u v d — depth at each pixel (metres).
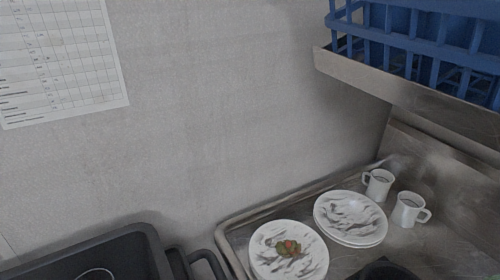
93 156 0.608
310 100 0.846
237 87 0.699
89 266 0.623
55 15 0.460
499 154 0.810
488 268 0.822
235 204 0.914
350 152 1.092
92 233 0.704
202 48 0.608
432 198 0.973
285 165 0.940
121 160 0.645
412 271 0.812
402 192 0.949
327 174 1.090
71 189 0.621
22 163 0.547
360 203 0.968
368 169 1.094
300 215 0.984
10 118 0.500
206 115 0.696
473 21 0.412
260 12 0.631
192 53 0.602
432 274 0.805
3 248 0.610
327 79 0.837
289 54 0.726
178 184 0.760
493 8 0.294
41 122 0.527
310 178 1.048
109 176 0.650
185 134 0.693
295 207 0.976
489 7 0.297
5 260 0.628
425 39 0.392
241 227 0.880
